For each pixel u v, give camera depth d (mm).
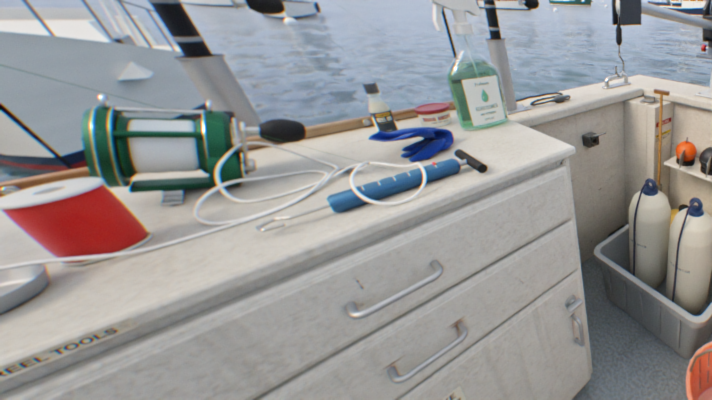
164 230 366
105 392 269
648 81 1496
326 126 632
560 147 602
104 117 364
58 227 298
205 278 304
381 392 456
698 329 972
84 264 317
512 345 635
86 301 278
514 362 655
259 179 459
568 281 717
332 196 392
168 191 417
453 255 477
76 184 312
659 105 1268
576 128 1188
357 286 391
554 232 637
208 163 414
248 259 327
